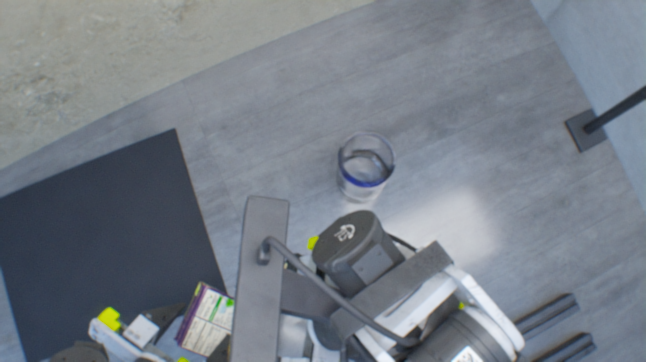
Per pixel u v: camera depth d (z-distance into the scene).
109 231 0.785
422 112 0.829
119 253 0.780
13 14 0.495
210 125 0.821
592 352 0.764
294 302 0.349
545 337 0.769
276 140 0.818
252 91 0.832
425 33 0.855
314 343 0.447
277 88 0.833
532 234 0.797
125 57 0.692
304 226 0.795
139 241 0.783
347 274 0.363
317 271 0.497
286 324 0.769
